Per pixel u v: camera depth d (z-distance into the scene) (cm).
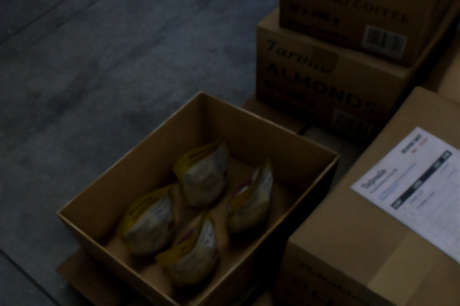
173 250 69.2
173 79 130.4
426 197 50.7
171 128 85.7
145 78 133.7
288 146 77.5
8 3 181.7
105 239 92.0
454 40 75.4
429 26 65.6
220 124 89.2
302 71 85.9
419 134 56.4
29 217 113.7
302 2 75.3
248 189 71.9
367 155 57.2
